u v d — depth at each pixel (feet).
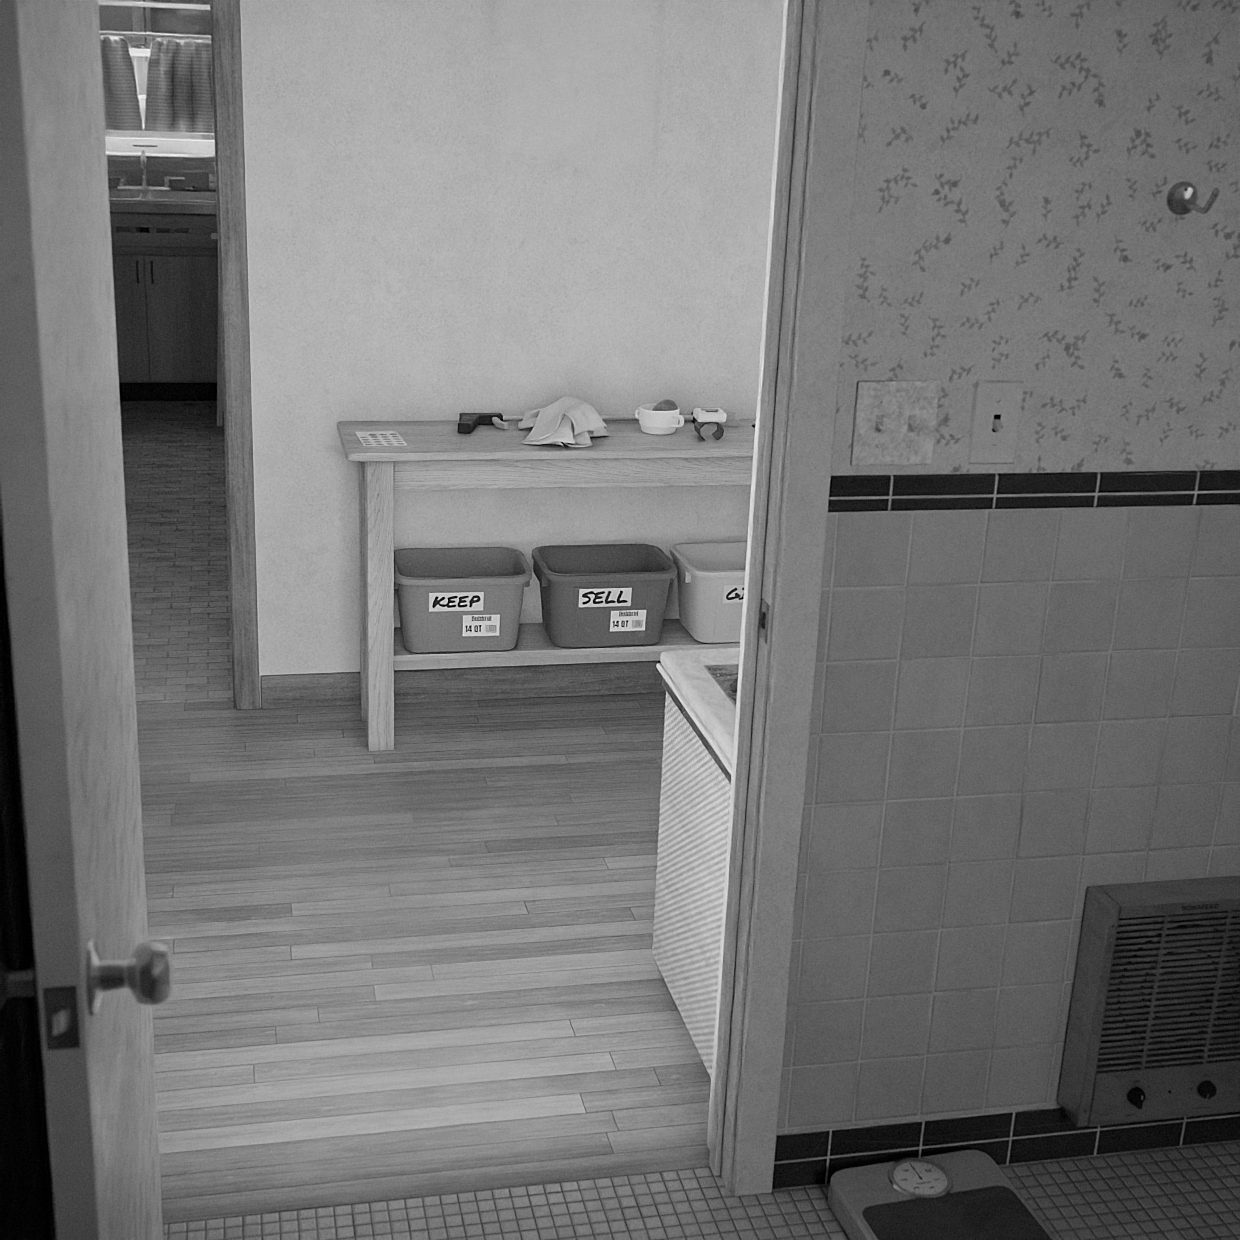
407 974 10.554
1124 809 8.420
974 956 8.509
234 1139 8.918
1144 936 8.421
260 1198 8.476
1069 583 7.947
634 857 12.202
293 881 11.650
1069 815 8.361
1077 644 8.061
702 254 14.195
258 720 14.347
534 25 13.329
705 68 13.716
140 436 24.105
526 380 14.215
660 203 13.984
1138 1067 8.682
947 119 7.141
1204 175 7.468
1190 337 7.703
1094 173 7.357
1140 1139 9.115
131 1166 6.028
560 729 14.426
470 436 13.543
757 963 8.212
